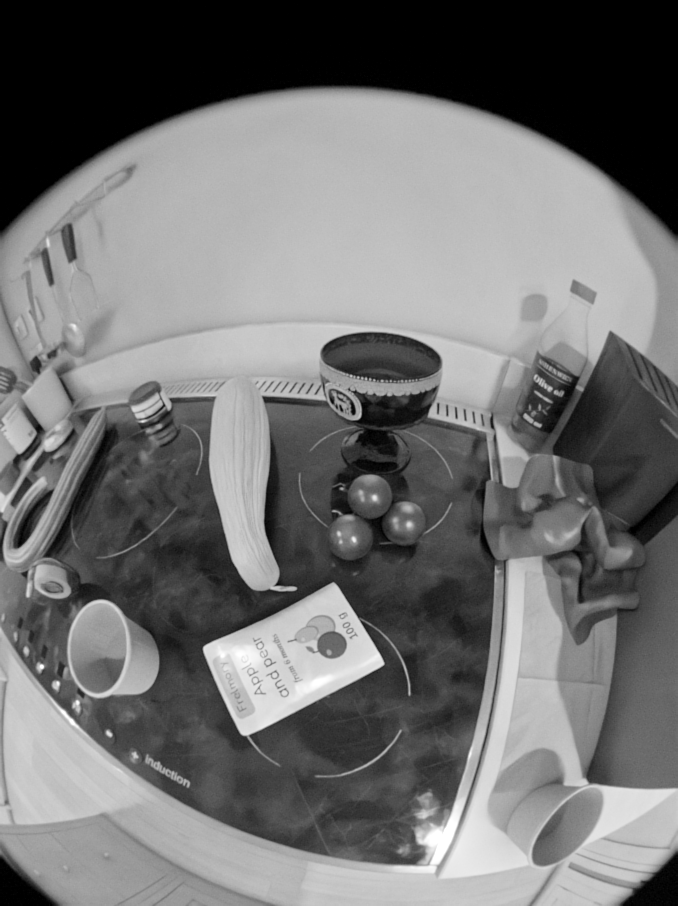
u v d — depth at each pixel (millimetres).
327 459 351
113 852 390
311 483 333
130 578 282
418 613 259
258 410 316
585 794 117
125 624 197
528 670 219
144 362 439
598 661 210
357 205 175
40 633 241
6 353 289
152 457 375
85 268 205
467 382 368
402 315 320
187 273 281
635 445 181
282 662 214
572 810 122
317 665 213
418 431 374
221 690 214
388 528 268
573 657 218
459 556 284
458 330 314
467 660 235
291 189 155
